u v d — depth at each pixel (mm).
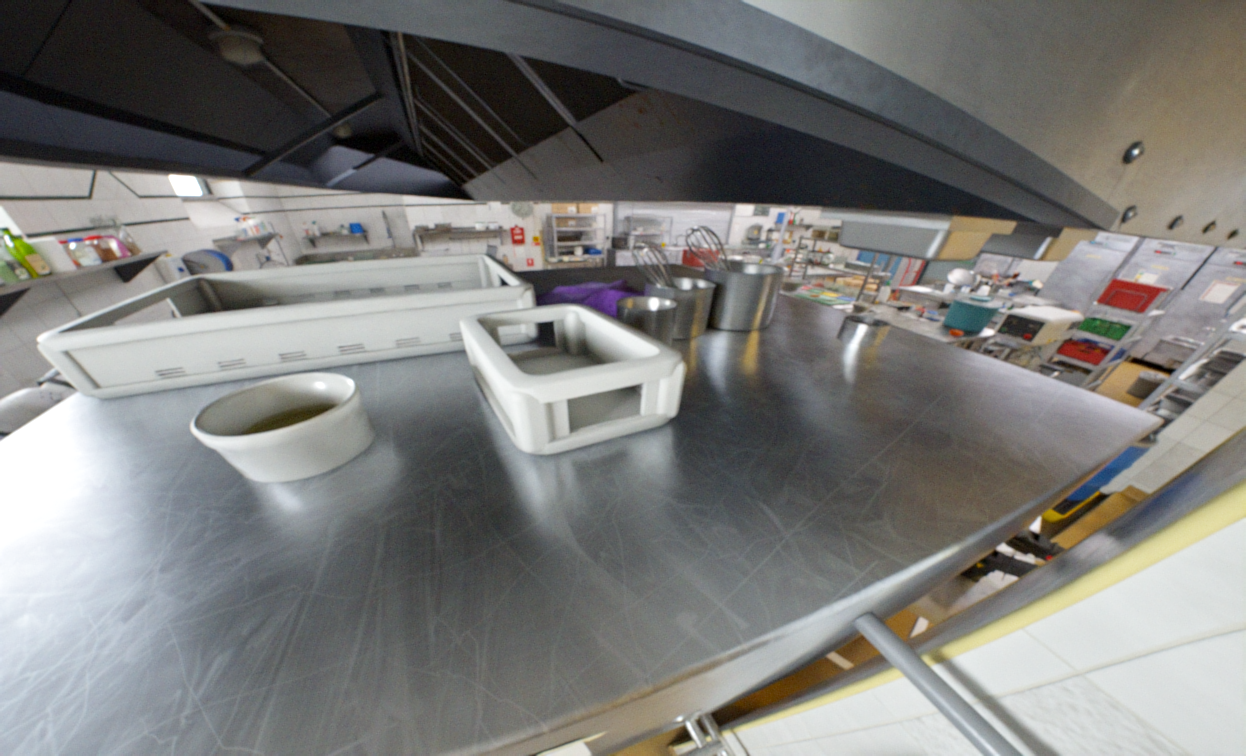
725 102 109
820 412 275
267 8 65
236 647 118
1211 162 184
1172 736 125
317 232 5492
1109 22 99
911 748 253
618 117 435
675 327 404
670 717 318
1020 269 5863
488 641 127
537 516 182
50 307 1700
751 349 390
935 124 105
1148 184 173
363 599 139
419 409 273
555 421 214
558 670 118
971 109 106
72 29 575
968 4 83
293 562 153
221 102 1116
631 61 87
